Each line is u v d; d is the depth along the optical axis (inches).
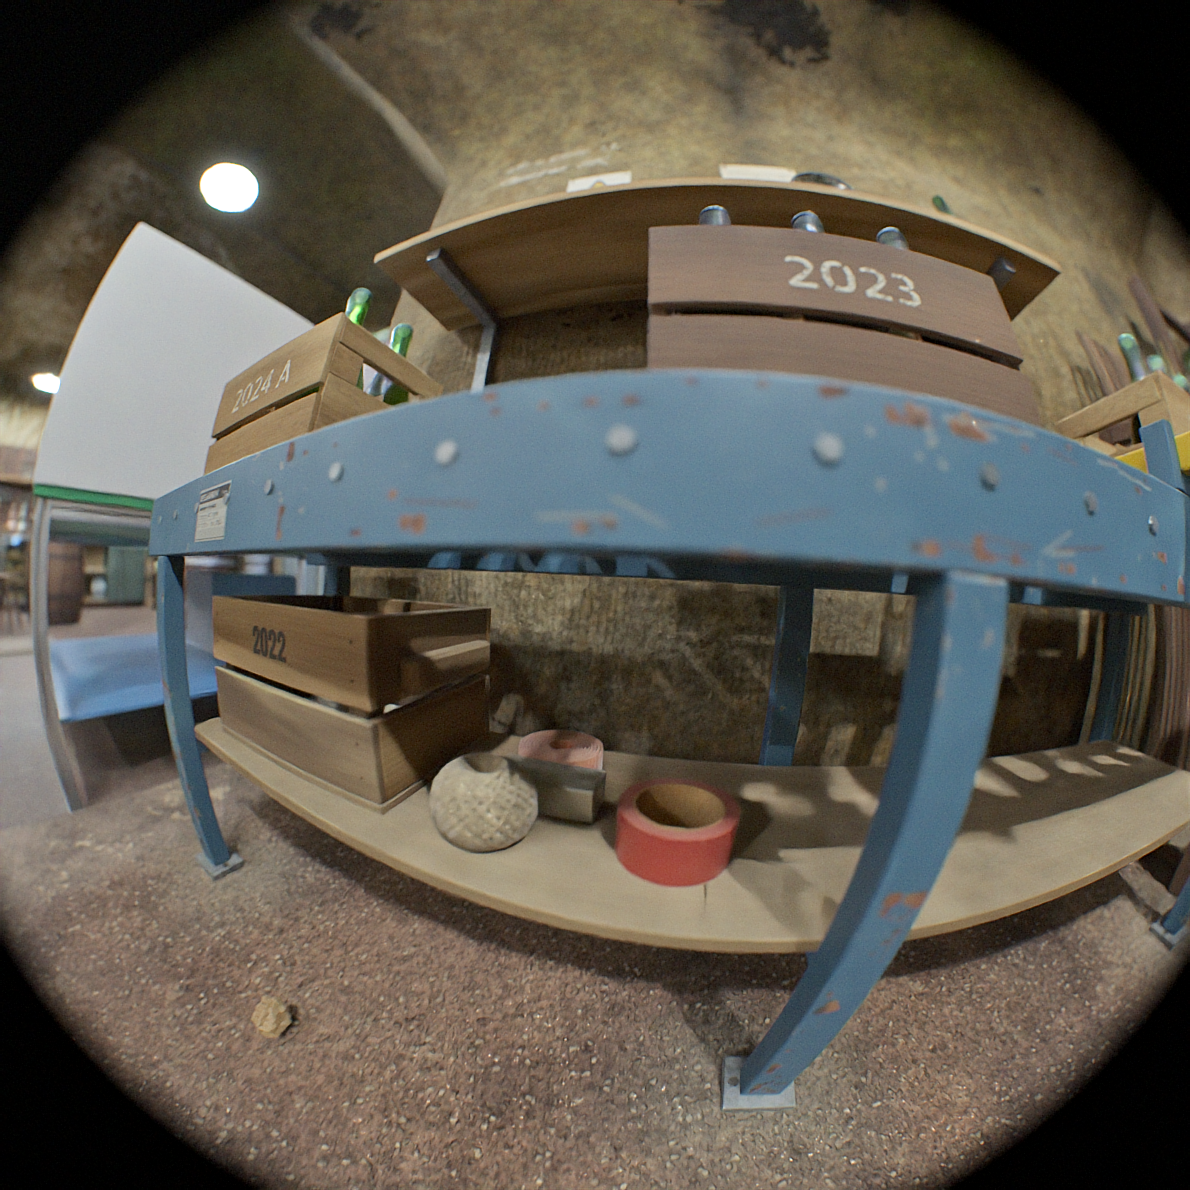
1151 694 13.10
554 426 6.58
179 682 12.34
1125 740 14.39
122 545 34.18
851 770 16.21
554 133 27.05
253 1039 4.17
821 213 13.65
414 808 12.21
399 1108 4.08
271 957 8.66
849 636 23.39
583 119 25.24
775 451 5.72
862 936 5.08
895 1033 6.19
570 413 6.51
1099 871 3.64
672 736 26.31
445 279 21.59
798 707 17.42
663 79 18.93
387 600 20.83
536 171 28.84
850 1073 5.13
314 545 8.11
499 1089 5.98
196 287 15.50
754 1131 3.79
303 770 12.19
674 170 25.15
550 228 18.23
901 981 8.88
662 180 14.17
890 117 14.25
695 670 25.88
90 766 14.83
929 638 5.49
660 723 26.49
